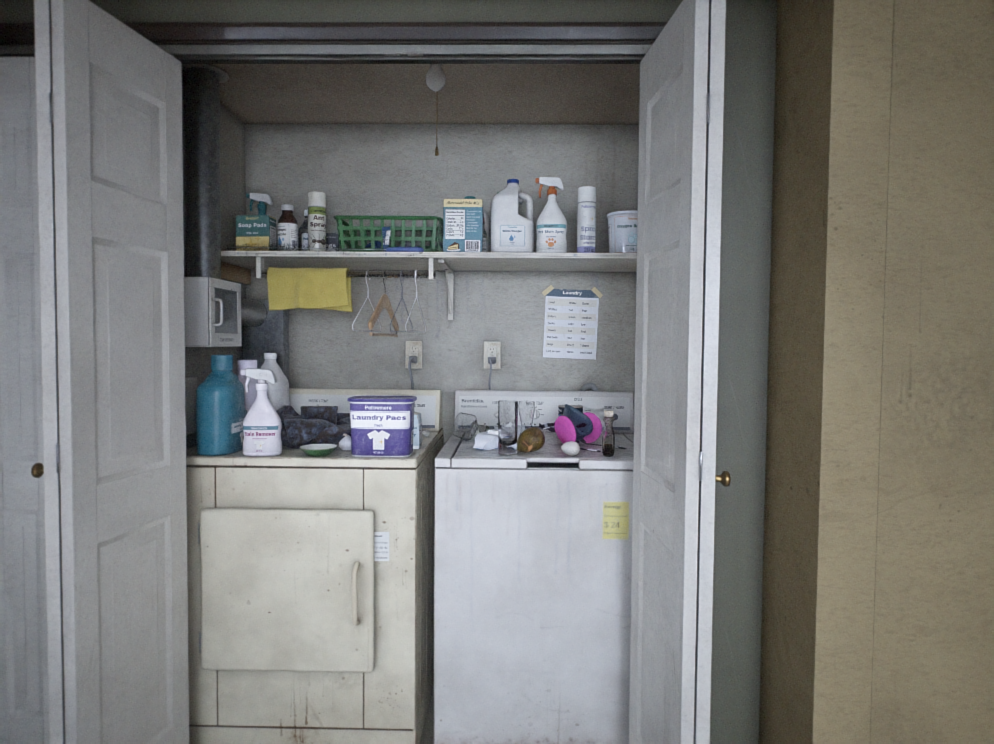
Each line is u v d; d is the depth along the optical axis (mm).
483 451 1968
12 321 1671
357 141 2589
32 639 1705
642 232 1611
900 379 1328
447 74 2101
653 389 1532
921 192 1312
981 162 1307
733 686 1654
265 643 1831
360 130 2587
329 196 2600
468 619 1870
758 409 1625
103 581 1435
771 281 1603
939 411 1329
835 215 1317
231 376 1920
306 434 1996
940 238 1315
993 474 1332
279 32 1599
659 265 1498
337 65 2039
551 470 1848
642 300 1609
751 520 1636
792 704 1461
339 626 1825
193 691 1874
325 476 1841
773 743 1565
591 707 1873
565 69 2055
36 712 1712
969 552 1339
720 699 1656
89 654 1390
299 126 2591
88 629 1386
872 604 1348
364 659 1827
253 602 1827
